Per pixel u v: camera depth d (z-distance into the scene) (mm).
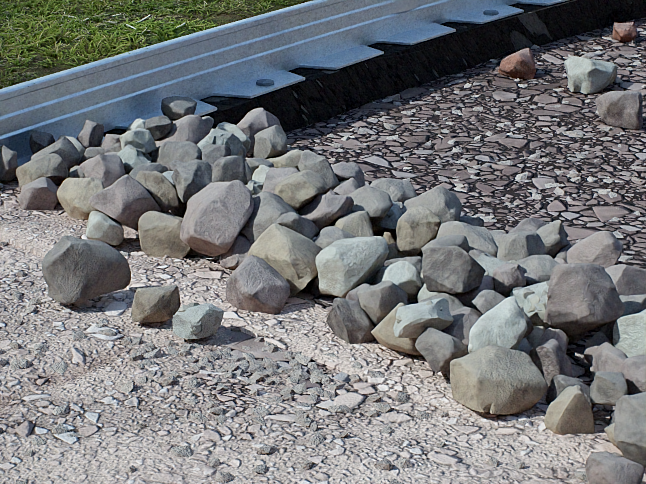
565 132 1717
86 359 1019
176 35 1663
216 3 1827
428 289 1077
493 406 936
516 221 1421
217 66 1683
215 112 1626
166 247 1214
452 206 1308
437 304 1005
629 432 860
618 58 2044
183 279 1164
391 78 1881
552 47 2107
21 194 1323
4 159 1388
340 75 1795
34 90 1457
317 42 1824
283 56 1777
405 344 1021
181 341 1055
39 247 1227
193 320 1041
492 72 1981
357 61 1822
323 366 1016
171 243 1213
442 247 1067
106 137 1440
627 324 1009
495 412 937
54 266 1092
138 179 1248
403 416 946
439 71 1959
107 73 1541
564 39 2152
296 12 1775
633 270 1120
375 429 928
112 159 1341
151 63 1593
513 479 868
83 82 1515
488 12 2054
